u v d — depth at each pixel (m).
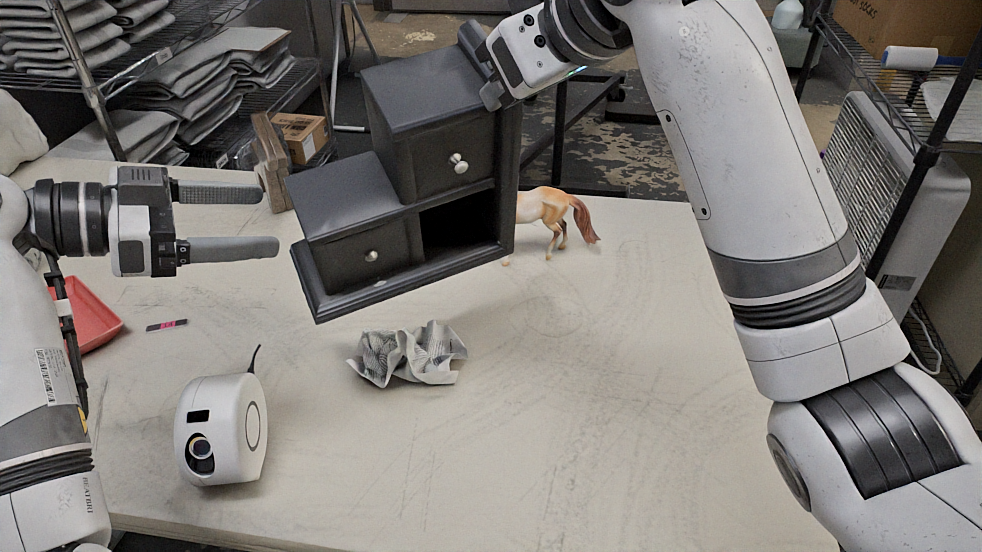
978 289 1.635
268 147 1.079
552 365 0.861
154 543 1.460
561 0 0.388
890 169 1.548
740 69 0.325
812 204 0.338
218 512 0.700
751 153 0.333
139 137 1.688
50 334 0.483
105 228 0.521
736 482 0.714
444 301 0.972
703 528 0.671
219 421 0.653
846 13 1.773
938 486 0.321
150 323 0.949
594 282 1.000
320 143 2.668
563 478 0.723
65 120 1.899
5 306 0.464
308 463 0.747
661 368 0.852
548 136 2.679
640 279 1.003
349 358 0.881
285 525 0.686
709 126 0.337
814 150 0.344
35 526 0.428
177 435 0.649
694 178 0.358
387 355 0.836
